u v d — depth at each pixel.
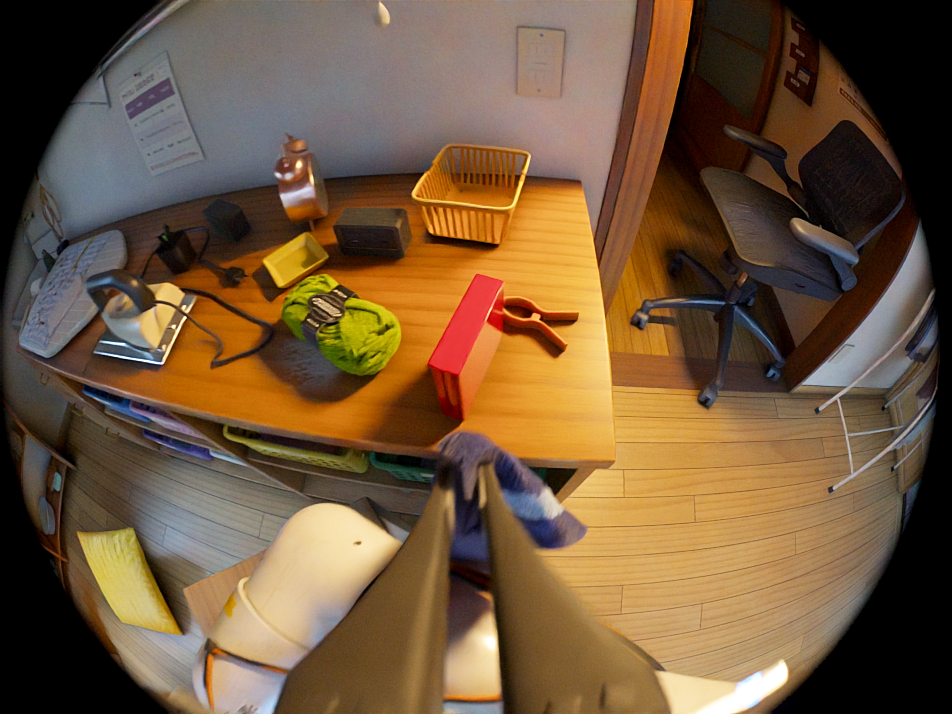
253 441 0.614
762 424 1.114
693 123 1.964
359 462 0.664
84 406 0.783
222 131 0.565
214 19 0.345
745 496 0.984
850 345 0.861
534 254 0.526
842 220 0.670
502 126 0.565
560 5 0.368
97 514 0.948
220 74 0.454
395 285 0.504
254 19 0.372
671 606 0.833
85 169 0.553
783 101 1.014
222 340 0.469
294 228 0.591
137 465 1.095
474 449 0.112
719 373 1.106
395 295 0.494
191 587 0.428
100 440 1.142
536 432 0.388
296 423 0.401
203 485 1.073
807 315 1.130
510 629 0.051
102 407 0.781
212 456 1.036
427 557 0.074
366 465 0.708
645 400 1.203
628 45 0.402
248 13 0.357
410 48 0.452
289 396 0.419
